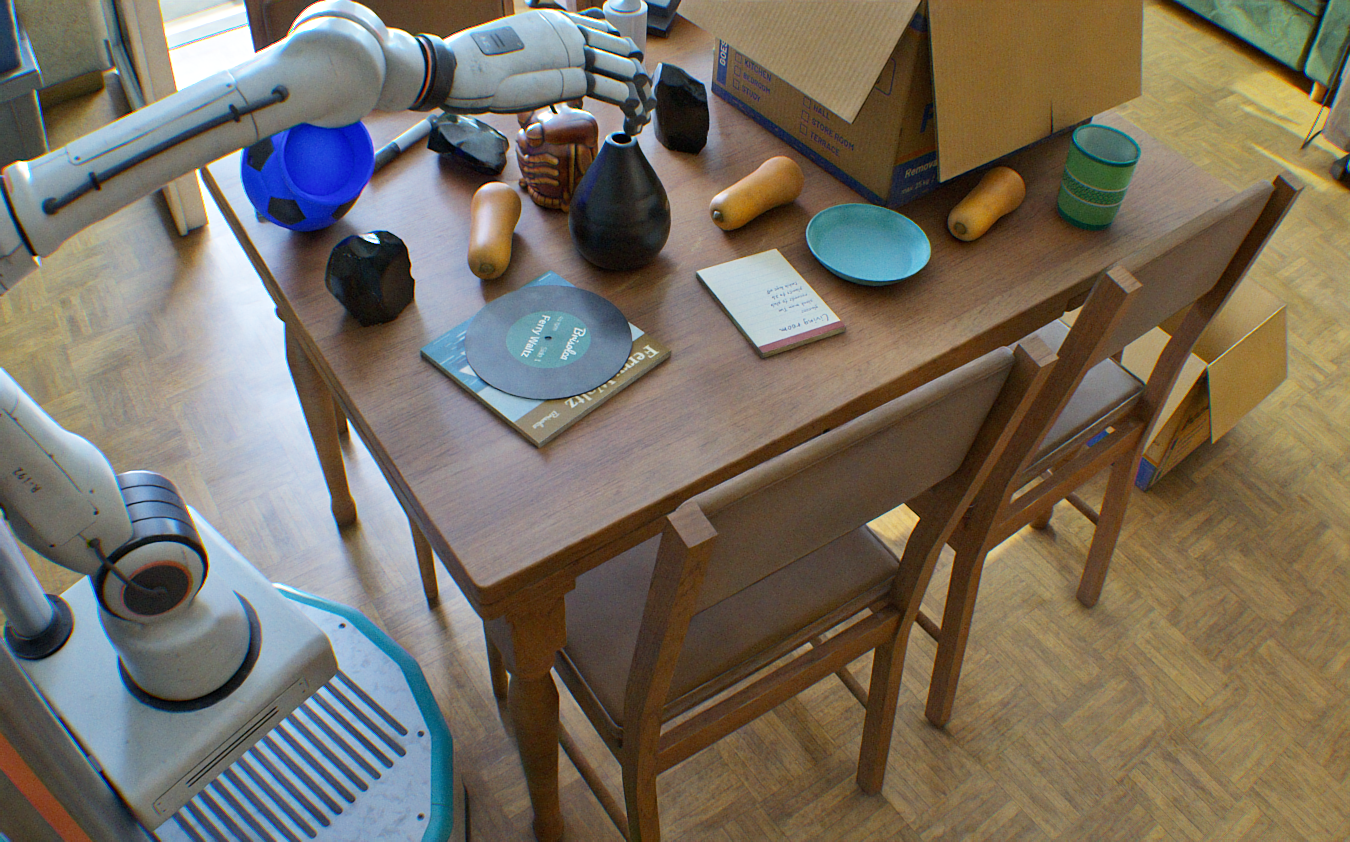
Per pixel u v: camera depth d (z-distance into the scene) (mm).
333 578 1839
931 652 1818
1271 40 3397
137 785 1032
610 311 1200
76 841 960
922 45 1218
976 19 1230
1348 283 2655
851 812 1609
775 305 1228
